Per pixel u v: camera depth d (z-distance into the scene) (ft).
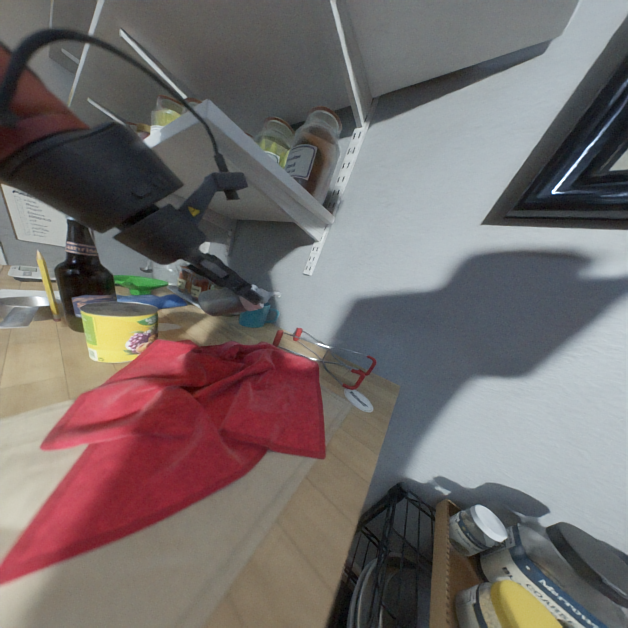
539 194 0.706
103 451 0.480
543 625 0.618
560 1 0.606
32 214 2.567
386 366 1.278
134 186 0.463
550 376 0.842
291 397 0.835
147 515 0.387
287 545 0.400
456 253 0.972
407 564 1.201
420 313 1.110
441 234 0.997
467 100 0.867
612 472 0.779
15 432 0.481
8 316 0.815
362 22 0.763
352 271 1.322
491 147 0.845
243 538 0.392
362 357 1.375
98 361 0.795
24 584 0.290
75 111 1.890
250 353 1.032
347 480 0.563
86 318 0.706
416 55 0.825
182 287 2.127
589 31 0.665
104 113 1.732
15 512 0.355
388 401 1.028
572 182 0.680
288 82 1.080
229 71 1.099
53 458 0.447
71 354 0.807
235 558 0.364
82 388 0.657
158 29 0.968
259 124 1.462
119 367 0.799
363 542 1.629
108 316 0.710
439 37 0.753
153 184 0.486
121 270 3.603
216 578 0.336
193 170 0.964
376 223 1.181
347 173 1.205
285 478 0.523
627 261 0.688
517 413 0.924
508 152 0.817
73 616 0.275
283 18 0.809
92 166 0.400
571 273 0.766
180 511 0.409
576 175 0.674
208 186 0.598
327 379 1.102
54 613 0.274
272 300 1.862
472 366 1.002
